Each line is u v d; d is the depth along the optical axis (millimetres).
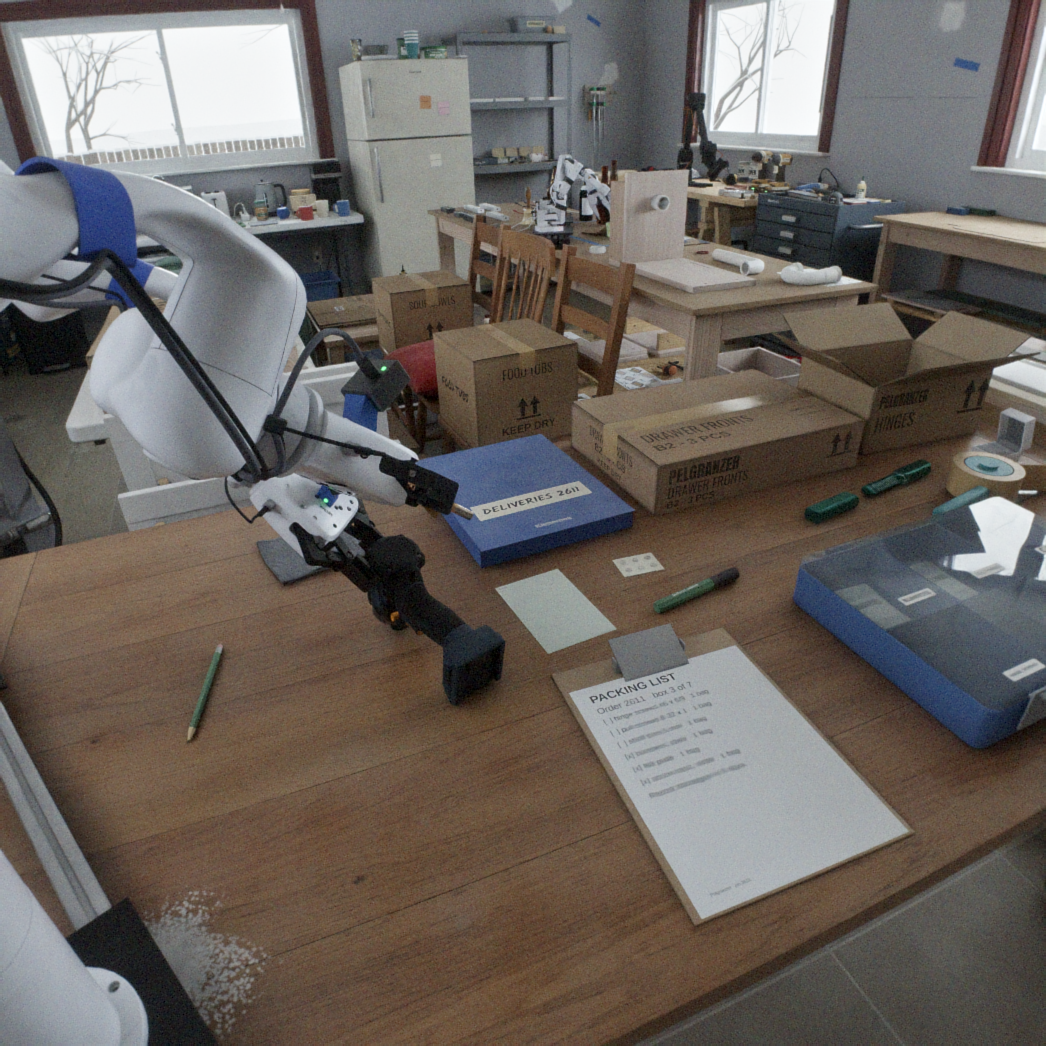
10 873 372
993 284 3414
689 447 1124
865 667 808
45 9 4080
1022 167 3186
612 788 679
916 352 1451
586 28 5353
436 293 2718
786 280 2045
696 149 5283
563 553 1036
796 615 895
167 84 4576
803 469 1198
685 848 616
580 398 3200
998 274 3378
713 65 5022
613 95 5678
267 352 407
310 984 528
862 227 3307
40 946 382
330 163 4788
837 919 557
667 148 5609
